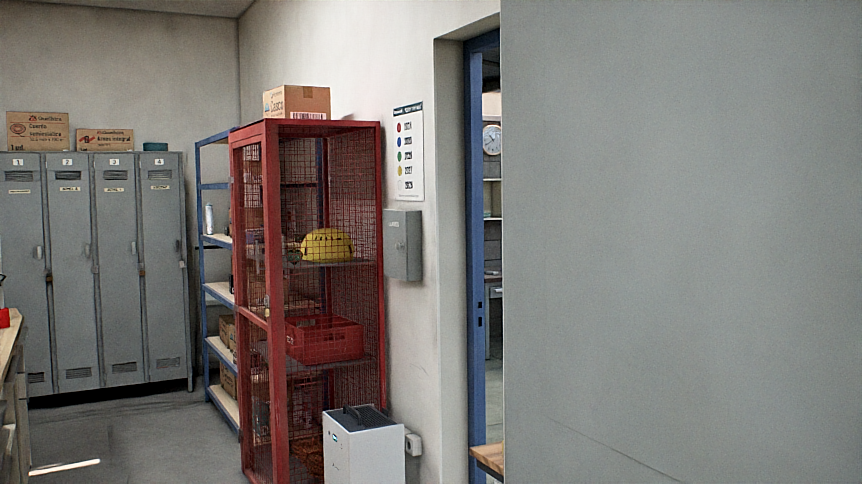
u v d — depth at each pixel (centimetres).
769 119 77.4
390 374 343.8
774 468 78.7
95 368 513.6
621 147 99.7
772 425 78.7
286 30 472.5
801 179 74.2
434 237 296.0
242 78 592.3
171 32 574.6
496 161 722.7
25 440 357.3
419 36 299.5
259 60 539.5
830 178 71.1
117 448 428.0
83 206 504.1
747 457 82.0
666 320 93.2
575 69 108.3
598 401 106.9
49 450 425.0
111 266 514.9
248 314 357.9
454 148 296.2
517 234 125.9
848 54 68.7
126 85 561.5
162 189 528.0
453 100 294.7
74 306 505.0
